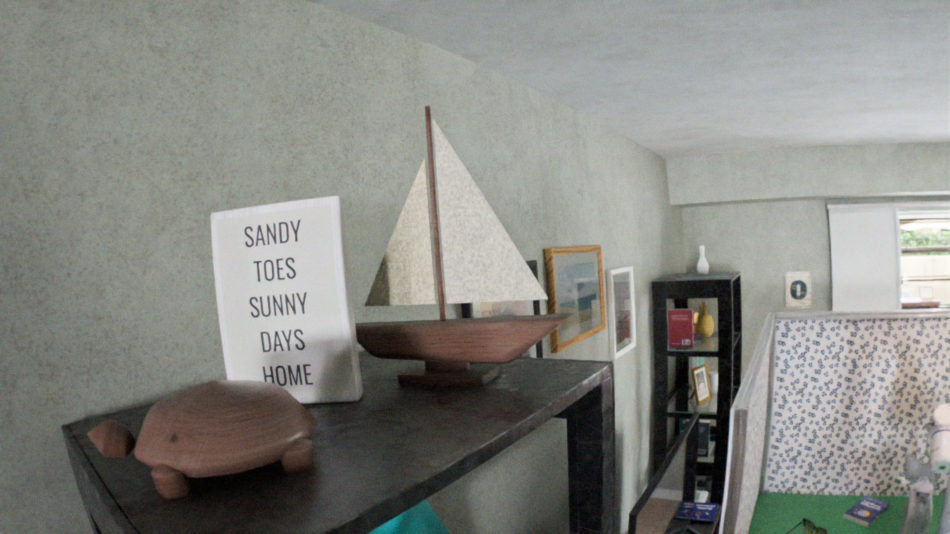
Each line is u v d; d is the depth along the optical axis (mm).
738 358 2678
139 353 557
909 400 1561
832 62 1101
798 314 1838
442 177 628
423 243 645
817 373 1824
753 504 1776
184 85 602
